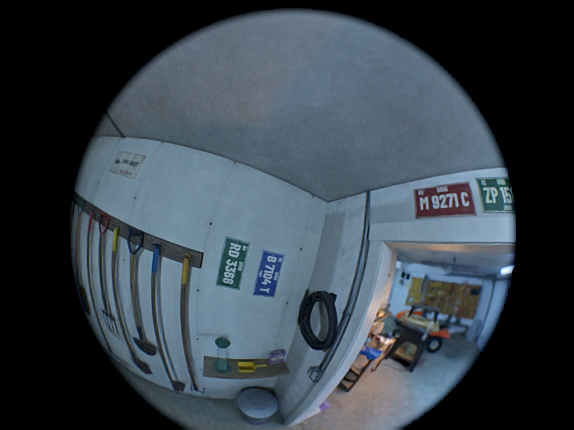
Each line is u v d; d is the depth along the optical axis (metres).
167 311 0.467
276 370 0.631
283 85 0.217
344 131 0.349
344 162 0.515
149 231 0.451
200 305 0.585
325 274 0.825
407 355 1.070
